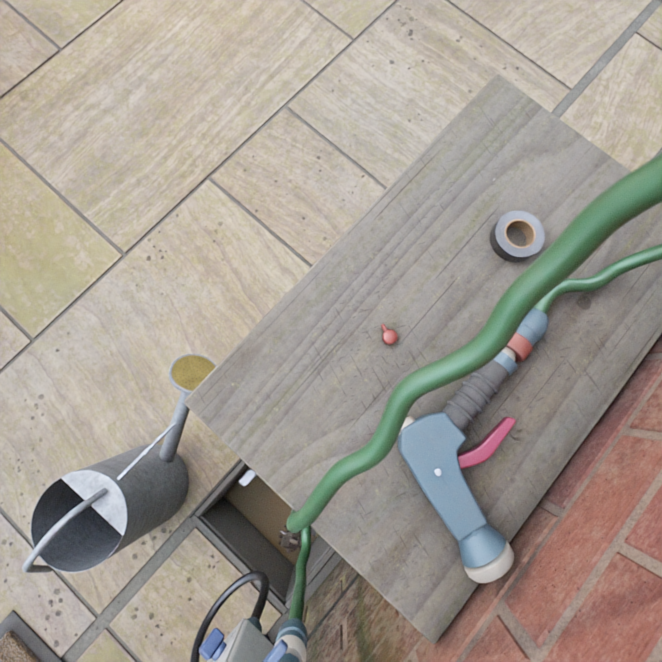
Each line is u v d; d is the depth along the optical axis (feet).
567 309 1.521
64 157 3.383
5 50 3.578
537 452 1.415
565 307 1.523
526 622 1.095
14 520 2.823
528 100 1.700
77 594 2.753
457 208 1.595
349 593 2.265
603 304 1.528
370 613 1.895
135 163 3.386
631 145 3.519
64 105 3.481
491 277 1.540
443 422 1.317
